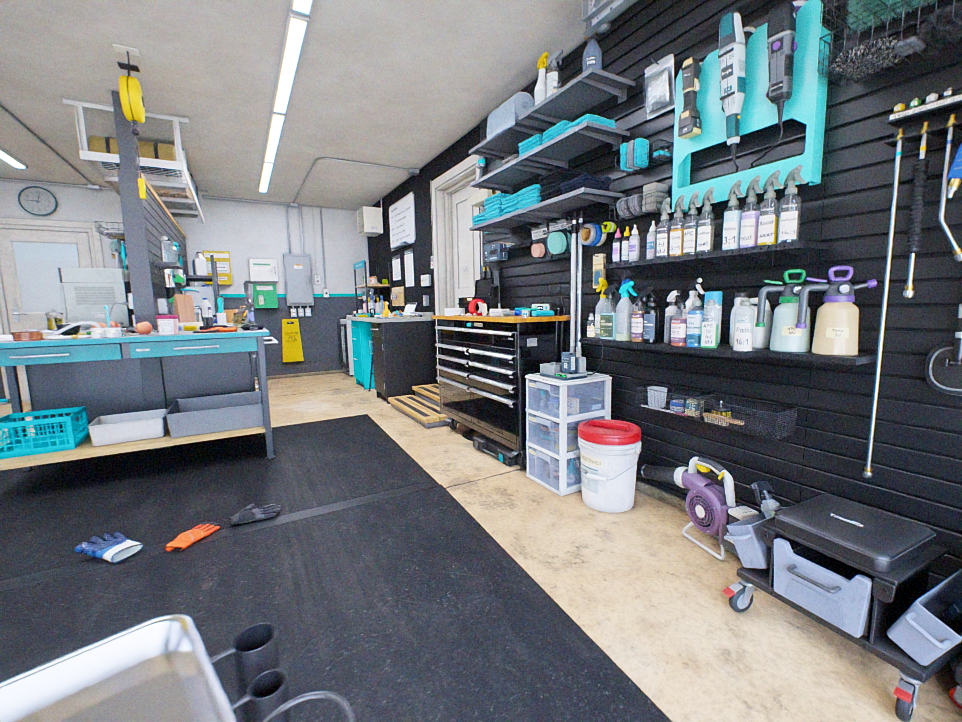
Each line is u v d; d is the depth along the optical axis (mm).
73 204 5002
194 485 2505
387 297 6070
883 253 1386
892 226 1322
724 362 1878
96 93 2911
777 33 1460
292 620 1407
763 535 1329
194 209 4816
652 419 2238
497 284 3260
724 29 1597
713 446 1954
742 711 1069
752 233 1582
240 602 1497
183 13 2144
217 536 1936
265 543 1873
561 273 2769
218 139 3754
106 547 1777
